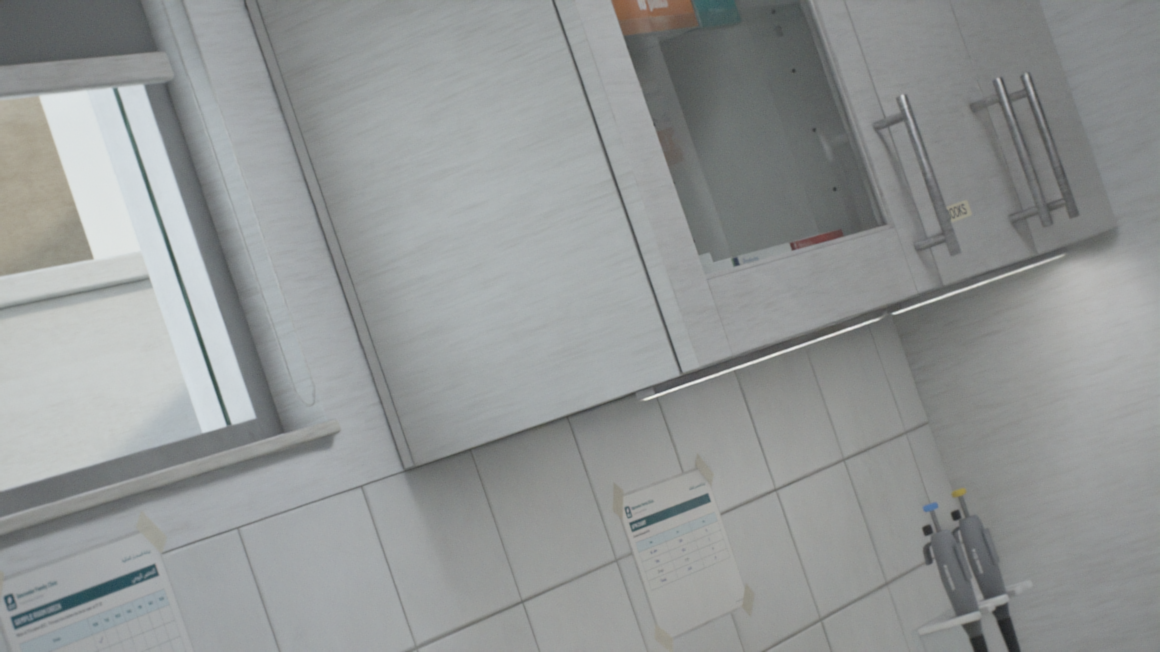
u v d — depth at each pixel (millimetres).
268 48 2870
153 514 2529
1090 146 3794
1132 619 3843
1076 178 3702
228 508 2618
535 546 3022
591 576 3095
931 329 3912
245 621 2590
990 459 3899
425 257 2824
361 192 2845
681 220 2776
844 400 3732
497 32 2764
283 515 2683
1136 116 3764
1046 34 3770
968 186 3396
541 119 2756
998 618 3529
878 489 3736
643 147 2756
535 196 2767
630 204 2729
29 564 2380
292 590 2660
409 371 2846
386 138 2827
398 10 2805
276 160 2843
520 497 3026
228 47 2833
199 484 2594
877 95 3257
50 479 2505
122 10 2755
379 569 2782
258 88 2854
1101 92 3779
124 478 2587
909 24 3395
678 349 2726
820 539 3560
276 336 2779
